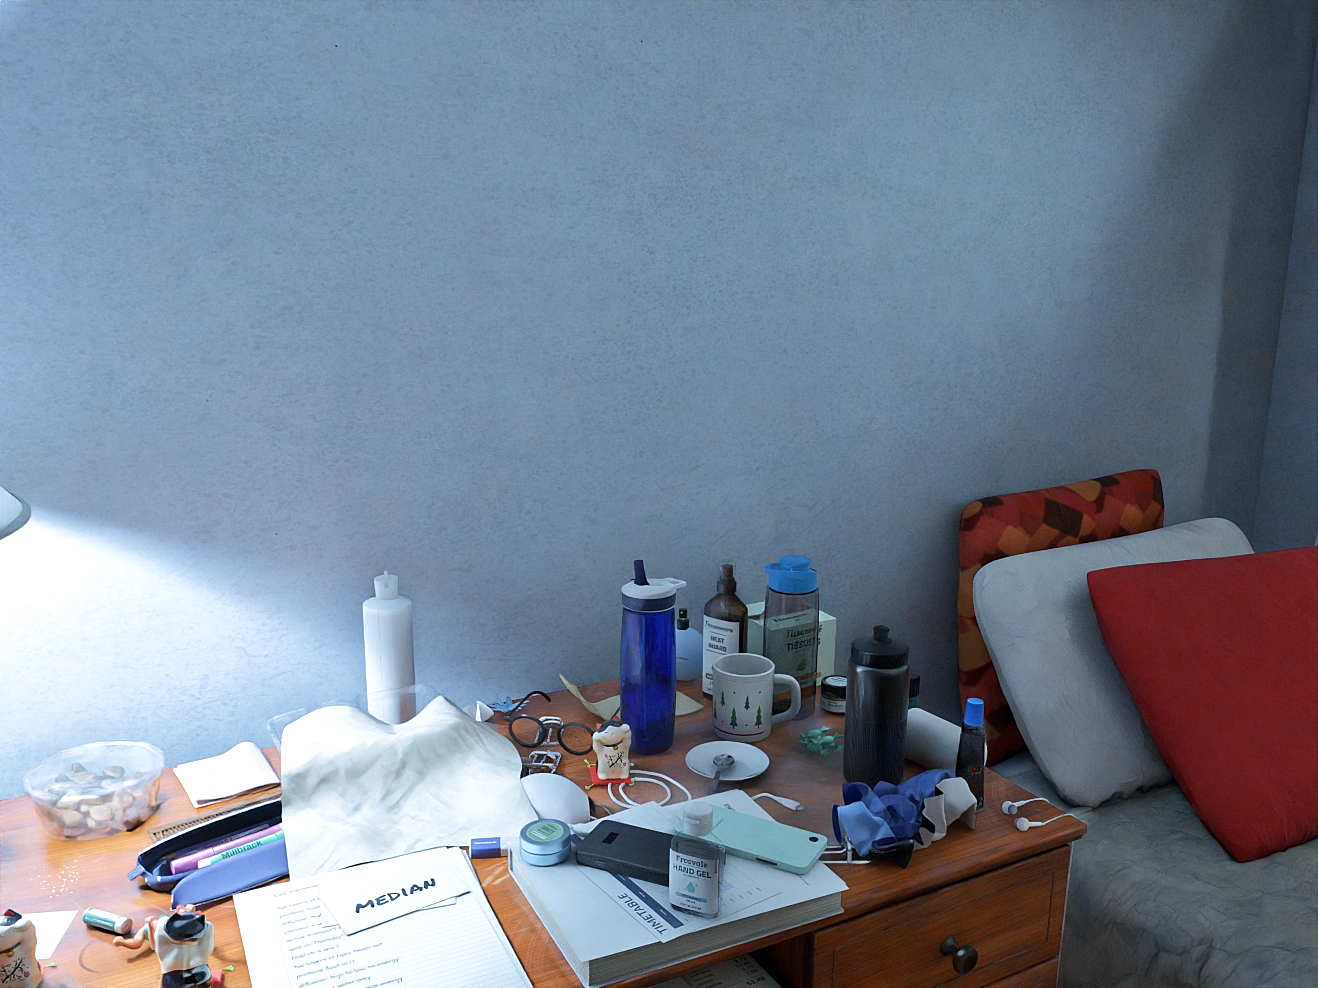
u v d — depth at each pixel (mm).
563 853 1129
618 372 1683
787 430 1852
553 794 1261
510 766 1323
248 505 1467
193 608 1461
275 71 1376
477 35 1483
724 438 1797
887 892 1144
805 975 1143
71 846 1212
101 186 1313
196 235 1372
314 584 1530
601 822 1176
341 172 1437
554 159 1568
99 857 1191
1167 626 1797
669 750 1451
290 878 1152
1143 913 1553
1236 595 1858
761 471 1844
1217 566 1898
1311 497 2389
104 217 1321
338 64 1409
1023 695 1853
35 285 1302
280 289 1431
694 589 1829
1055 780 1810
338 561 1539
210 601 1469
